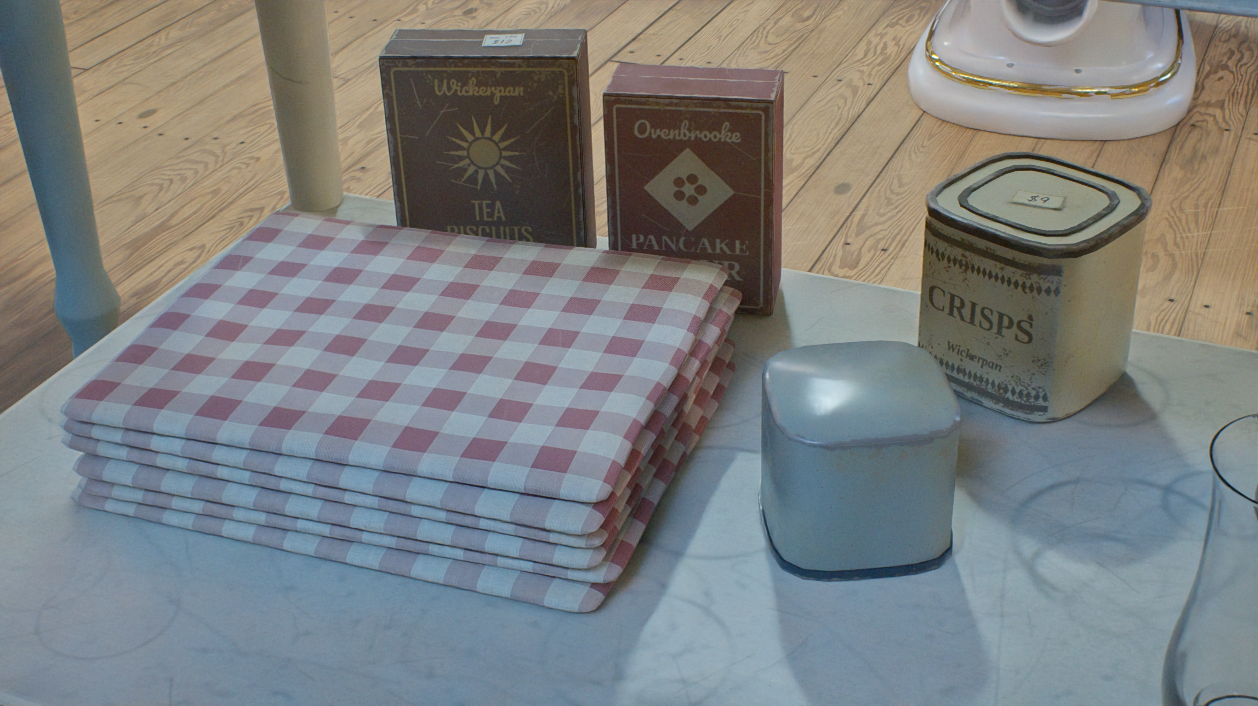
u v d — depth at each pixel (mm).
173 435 819
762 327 1012
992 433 907
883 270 1574
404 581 814
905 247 1612
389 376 847
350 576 819
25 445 926
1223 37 2065
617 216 1006
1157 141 1805
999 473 875
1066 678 740
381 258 955
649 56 2064
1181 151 1781
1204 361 963
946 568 809
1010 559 814
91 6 2298
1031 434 905
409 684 751
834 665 753
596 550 777
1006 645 760
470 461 780
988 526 837
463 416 812
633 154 984
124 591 813
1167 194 1694
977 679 742
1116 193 911
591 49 2091
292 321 898
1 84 2058
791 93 1949
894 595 793
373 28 2182
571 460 776
